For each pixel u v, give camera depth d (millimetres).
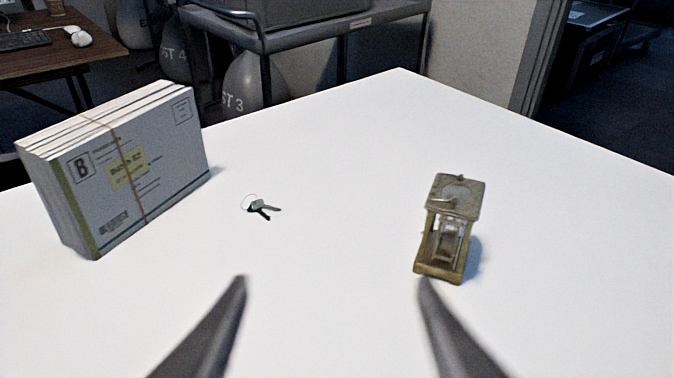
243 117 931
